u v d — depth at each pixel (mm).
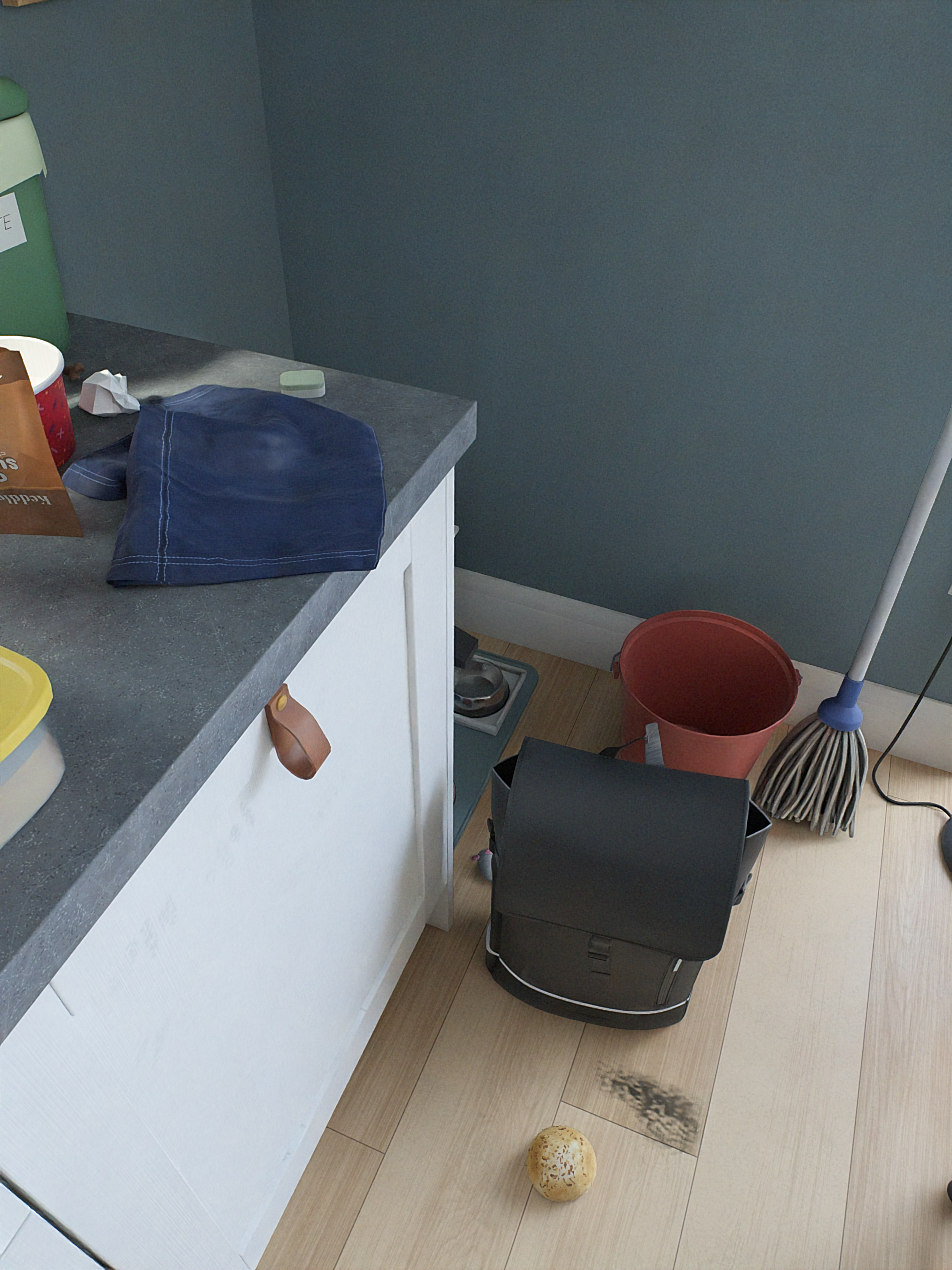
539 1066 1254
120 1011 560
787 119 1112
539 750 1080
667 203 1230
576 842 1035
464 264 1401
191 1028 661
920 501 1222
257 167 1387
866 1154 1176
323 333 1584
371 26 1226
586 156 1231
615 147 1209
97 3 1023
